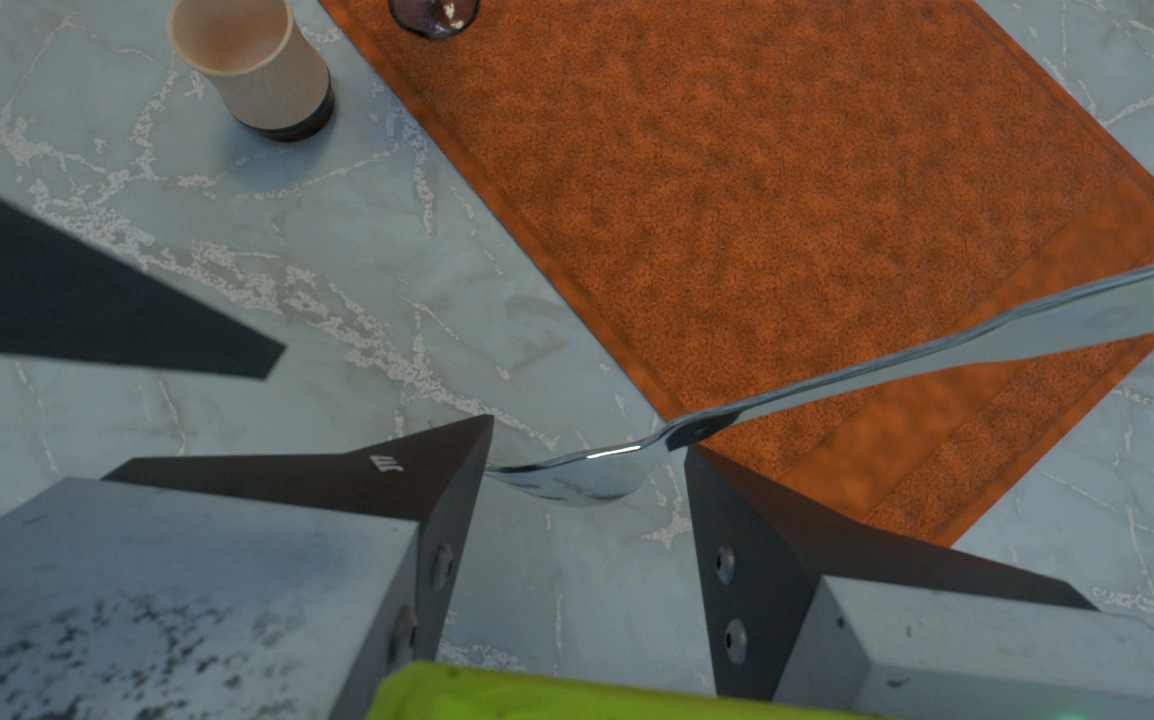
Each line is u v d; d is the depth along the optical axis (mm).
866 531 77
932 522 262
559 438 266
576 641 250
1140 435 278
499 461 262
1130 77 316
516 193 283
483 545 255
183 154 283
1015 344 79
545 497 130
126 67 291
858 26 310
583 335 275
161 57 293
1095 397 277
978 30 313
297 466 70
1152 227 295
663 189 287
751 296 278
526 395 269
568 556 256
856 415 270
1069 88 313
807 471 264
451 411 266
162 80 290
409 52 295
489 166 285
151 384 262
